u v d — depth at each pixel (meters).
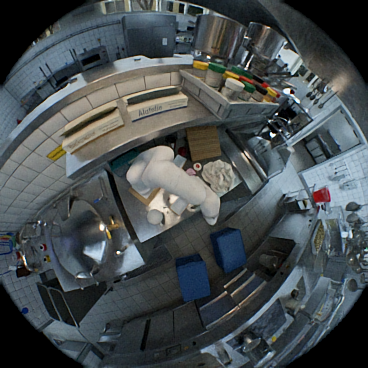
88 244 0.494
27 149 0.191
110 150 0.289
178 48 2.144
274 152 0.974
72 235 0.478
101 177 0.701
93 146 0.284
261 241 1.515
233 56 0.343
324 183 1.551
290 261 0.718
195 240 1.466
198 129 0.774
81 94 0.240
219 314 0.626
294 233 1.024
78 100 0.253
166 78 0.395
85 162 0.263
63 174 0.490
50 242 0.440
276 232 1.359
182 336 0.476
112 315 0.803
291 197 1.691
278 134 1.156
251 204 1.769
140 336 0.495
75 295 0.430
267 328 0.343
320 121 1.135
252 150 0.920
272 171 0.882
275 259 1.114
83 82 0.230
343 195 1.044
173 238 1.438
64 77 1.115
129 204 0.675
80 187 0.646
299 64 1.454
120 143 0.300
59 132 0.291
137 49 1.463
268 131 1.101
